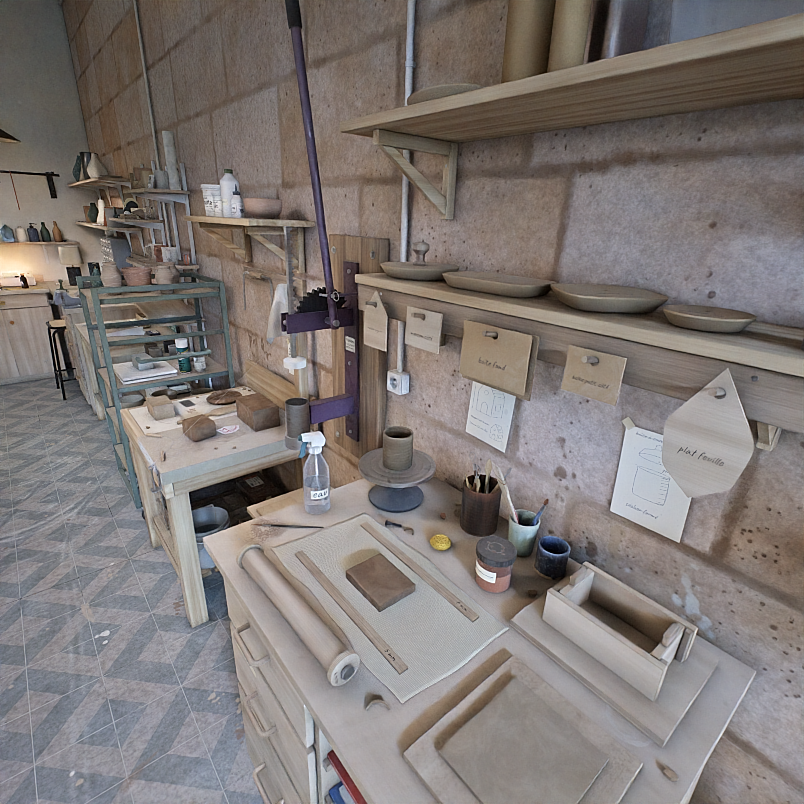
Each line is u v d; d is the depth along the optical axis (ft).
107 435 11.880
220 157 7.579
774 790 2.980
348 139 4.928
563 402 3.574
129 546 7.991
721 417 1.983
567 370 2.507
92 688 5.604
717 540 2.929
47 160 15.311
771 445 2.511
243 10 6.040
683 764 2.325
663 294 2.863
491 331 2.815
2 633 6.281
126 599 6.902
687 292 2.760
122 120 11.775
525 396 2.813
